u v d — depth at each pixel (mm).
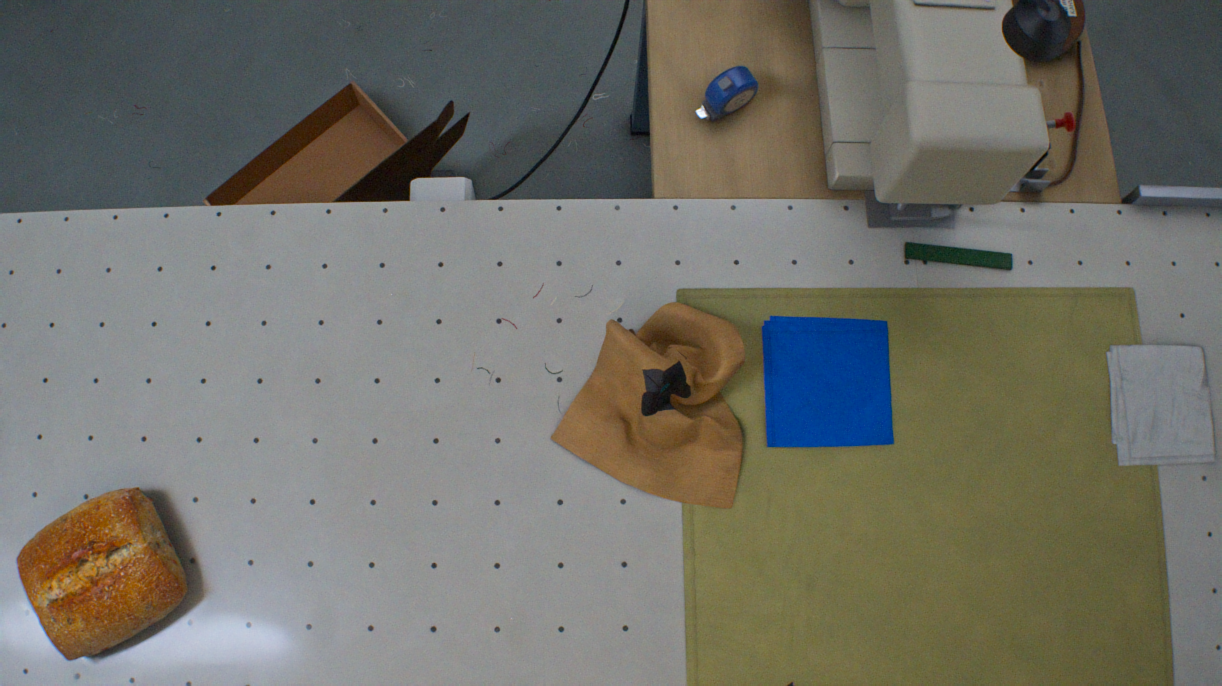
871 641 1236
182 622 1225
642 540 1267
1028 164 1163
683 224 1381
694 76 1442
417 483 1281
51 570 1141
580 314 1344
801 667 1227
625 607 1245
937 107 1133
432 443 1295
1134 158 2310
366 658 1221
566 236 1373
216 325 1331
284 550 1254
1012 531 1275
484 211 1381
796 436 1300
